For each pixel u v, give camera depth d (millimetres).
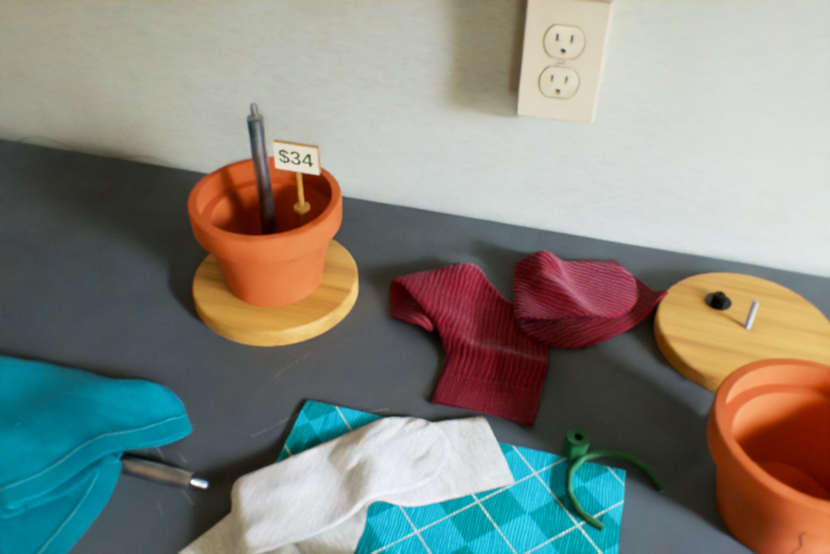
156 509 596
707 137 776
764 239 827
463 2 759
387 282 796
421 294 748
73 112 971
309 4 802
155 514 593
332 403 676
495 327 741
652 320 757
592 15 685
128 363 709
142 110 940
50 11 890
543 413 669
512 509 595
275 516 571
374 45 810
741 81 734
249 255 677
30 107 984
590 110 738
